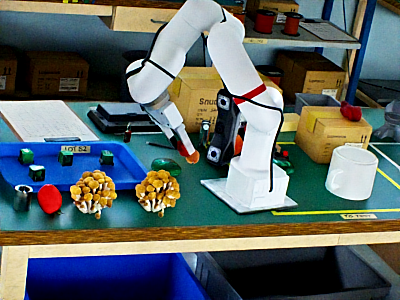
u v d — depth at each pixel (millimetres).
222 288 2931
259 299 2803
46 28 4933
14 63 4650
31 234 2189
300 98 3159
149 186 2345
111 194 2293
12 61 4643
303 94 3207
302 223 2456
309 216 2500
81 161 2579
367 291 2962
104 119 2822
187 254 3806
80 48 5043
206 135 2755
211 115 2896
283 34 5007
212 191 2534
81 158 2597
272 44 4904
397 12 5151
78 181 2339
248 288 3217
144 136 2815
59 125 2775
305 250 3257
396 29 5700
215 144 2686
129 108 2882
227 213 2440
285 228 2440
